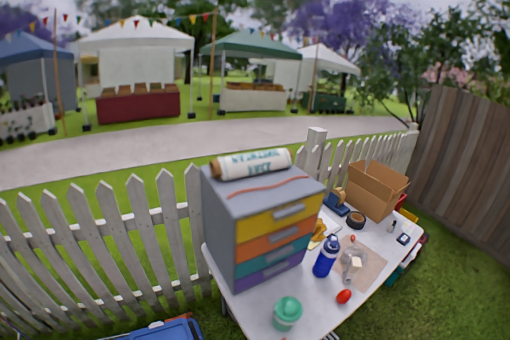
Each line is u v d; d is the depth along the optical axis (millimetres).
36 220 488
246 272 612
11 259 437
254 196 563
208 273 1114
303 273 769
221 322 1102
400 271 1264
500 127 1329
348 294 617
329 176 1362
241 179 639
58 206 535
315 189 625
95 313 777
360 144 1402
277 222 576
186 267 997
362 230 1026
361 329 1064
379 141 1569
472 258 1506
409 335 942
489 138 1461
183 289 1063
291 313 488
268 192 588
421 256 1649
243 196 558
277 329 534
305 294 678
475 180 1655
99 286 740
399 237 954
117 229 702
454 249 1688
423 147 2215
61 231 562
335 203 1157
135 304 911
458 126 1773
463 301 1087
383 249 895
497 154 1402
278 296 667
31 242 502
